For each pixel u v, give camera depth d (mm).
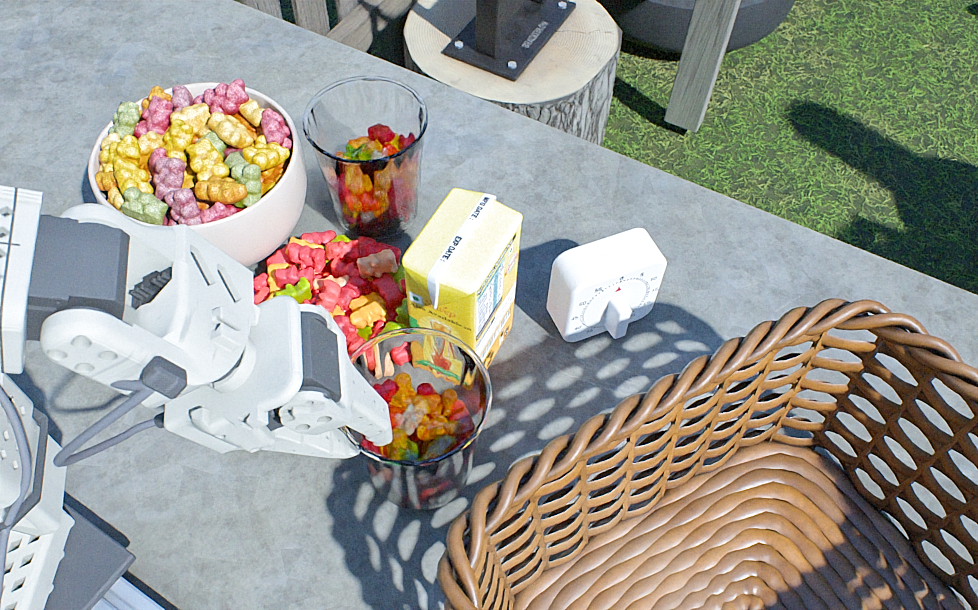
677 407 372
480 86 1467
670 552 420
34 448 357
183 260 291
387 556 424
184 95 509
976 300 517
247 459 452
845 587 411
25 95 609
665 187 567
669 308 511
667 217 552
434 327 438
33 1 670
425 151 583
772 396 429
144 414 466
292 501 439
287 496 441
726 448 431
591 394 477
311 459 453
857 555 421
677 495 437
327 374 319
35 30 650
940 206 1925
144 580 415
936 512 440
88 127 592
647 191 565
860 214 1909
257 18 662
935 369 371
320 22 1642
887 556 422
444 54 1508
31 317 249
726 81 2155
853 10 2325
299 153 491
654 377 484
